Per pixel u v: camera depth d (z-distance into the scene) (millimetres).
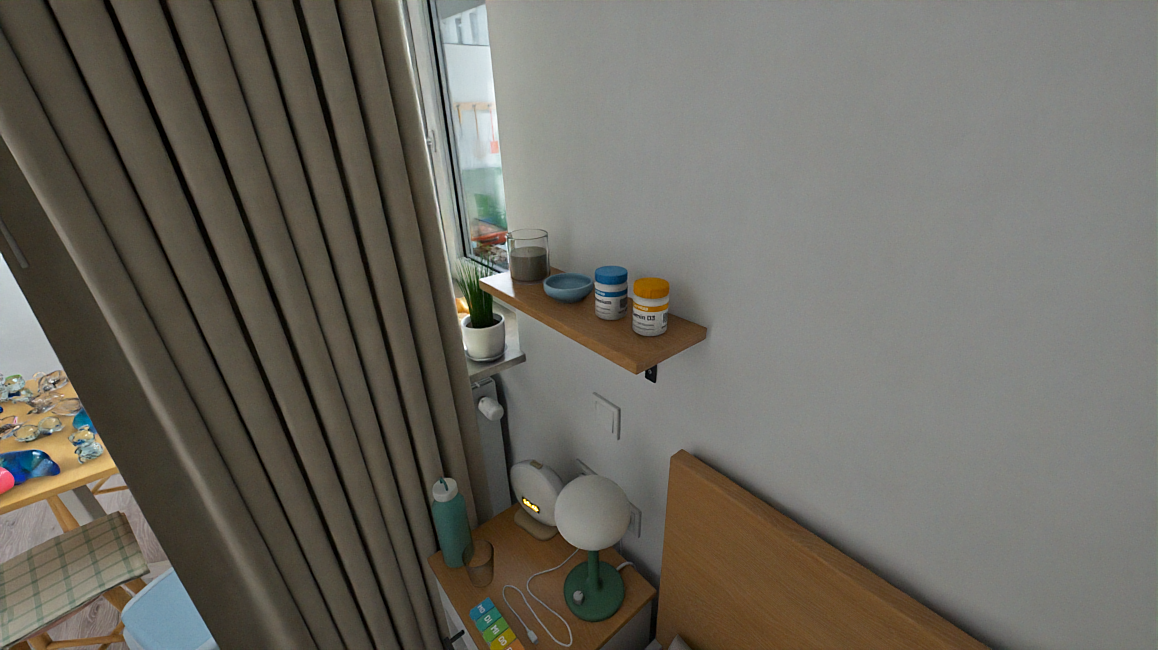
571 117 779
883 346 501
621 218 759
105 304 563
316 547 875
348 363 800
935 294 449
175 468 720
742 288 619
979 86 381
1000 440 444
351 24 649
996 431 445
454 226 1561
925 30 396
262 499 783
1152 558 386
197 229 615
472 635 882
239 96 595
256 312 682
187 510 750
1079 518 416
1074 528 421
